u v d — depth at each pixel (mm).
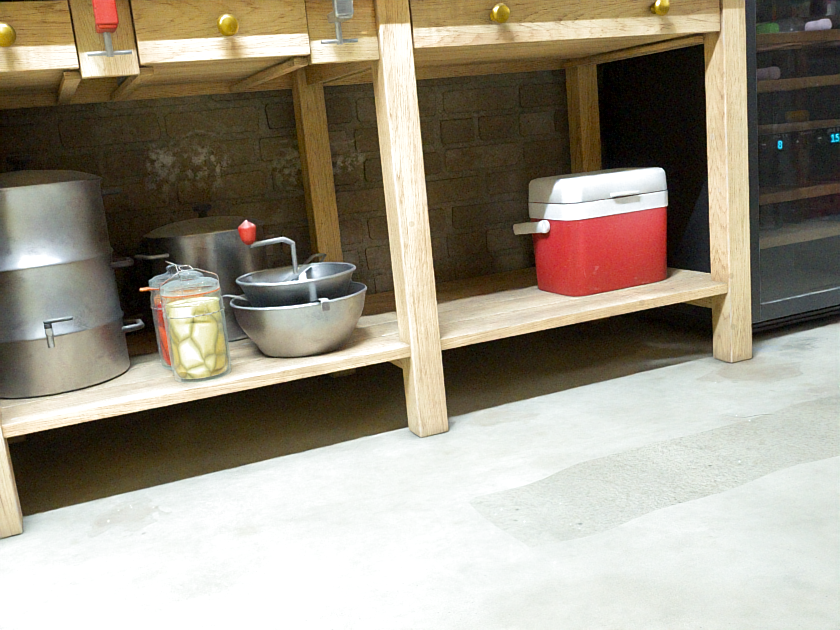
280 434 1743
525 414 1718
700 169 2076
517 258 2392
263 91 2051
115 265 1586
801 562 1070
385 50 1501
